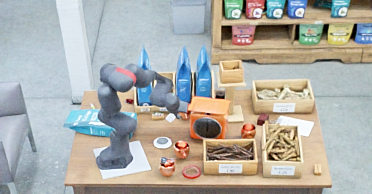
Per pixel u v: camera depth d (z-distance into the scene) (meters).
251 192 3.893
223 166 3.795
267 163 3.726
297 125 3.935
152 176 3.875
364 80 5.592
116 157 3.886
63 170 4.982
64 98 5.650
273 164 3.727
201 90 4.171
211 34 6.193
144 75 3.551
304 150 3.965
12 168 4.459
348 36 5.699
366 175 4.758
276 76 5.707
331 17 5.550
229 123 4.191
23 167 5.033
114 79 3.439
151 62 5.974
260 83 4.324
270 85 4.334
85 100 4.457
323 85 5.573
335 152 4.955
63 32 5.050
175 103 3.734
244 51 5.779
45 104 5.603
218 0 5.470
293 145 3.842
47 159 5.085
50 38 6.375
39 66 6.031
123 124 3.666
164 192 3.943
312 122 4.146
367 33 5.636
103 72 3.496
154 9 6.667
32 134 5.016
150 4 6.745
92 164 3.982
